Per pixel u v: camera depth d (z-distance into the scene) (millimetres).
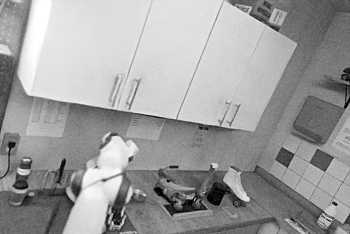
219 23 1571
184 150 2340
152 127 2038
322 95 2674
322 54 2721
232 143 2671
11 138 1493
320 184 2589
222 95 1835
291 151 2818
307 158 2697
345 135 2491
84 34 1200
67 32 1161
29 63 1231
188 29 1475
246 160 2933
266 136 2947
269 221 2221
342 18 2634
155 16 1343
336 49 2636
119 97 1419
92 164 1530
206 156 2537
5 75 1373
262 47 1849
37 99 1518
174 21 1410
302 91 2818
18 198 1351
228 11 1571
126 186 1015
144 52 1390
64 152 1740
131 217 1592
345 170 2456
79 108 1671
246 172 2976
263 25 1768
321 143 2630
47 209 1414
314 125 2563
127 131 1929
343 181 2460
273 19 1871
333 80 2436
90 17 1185
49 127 1618
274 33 1855
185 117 1734
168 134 2160
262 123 2804
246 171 3005
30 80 1188
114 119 1836
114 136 1394
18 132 1541
